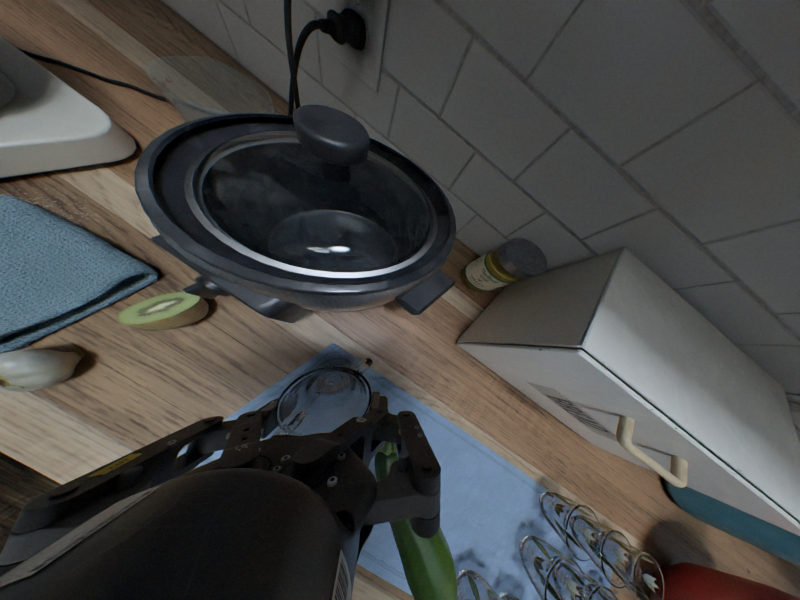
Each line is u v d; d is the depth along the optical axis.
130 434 0.174
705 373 0.199
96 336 0.186
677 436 0.163
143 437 0.176
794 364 0.247
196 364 0.204
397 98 0.258
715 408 0.183
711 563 0.352
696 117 0.152
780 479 0.182
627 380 0.152
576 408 0.240
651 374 0.166
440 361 0.299
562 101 0.183
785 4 0.110
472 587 0.199
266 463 0.078
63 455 0.159
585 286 0.215
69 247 0.183
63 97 0.209
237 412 0.202
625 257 0.225
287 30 0.182
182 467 0.092
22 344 0.166
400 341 0.288
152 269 0.205
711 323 0.263
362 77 0.257
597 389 0.175
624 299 0.192
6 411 0.156
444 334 0.317
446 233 0.196
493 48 0.181
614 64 0.154
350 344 0.263
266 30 0.282
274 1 0.248
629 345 0.169
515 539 0.252
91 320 0.188
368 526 0.065
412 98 0.248
